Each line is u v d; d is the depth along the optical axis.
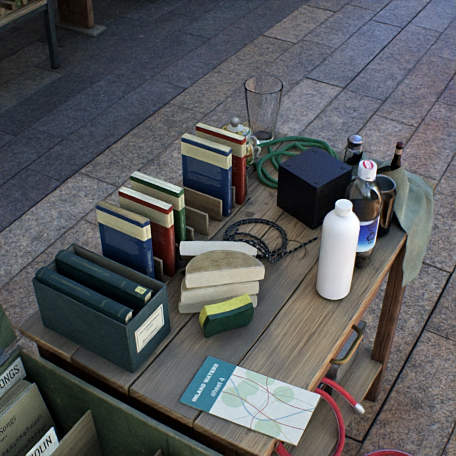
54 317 1.200
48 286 1.160
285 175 1.435
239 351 1.200
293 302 1.288
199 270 1.226
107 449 1.266
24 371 1.249
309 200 1.410
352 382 1.861
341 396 1.826
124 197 1.269
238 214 1.483
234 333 1.232
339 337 1.222
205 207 1.449
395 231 1.440
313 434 1.736
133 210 1.276
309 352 1.197
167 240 1.272
